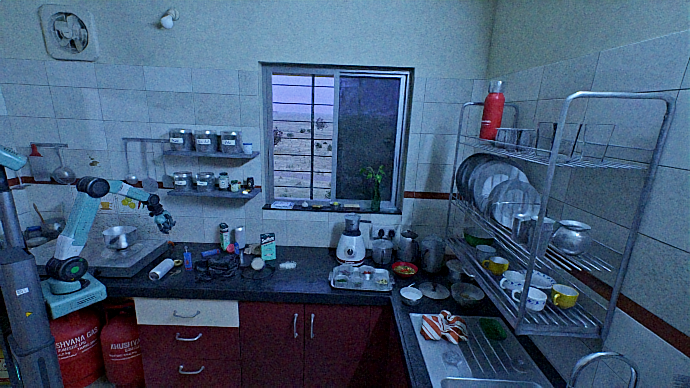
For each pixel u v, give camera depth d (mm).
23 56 1961
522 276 1178
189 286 1704
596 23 1117
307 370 1831
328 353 1800
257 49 1933
